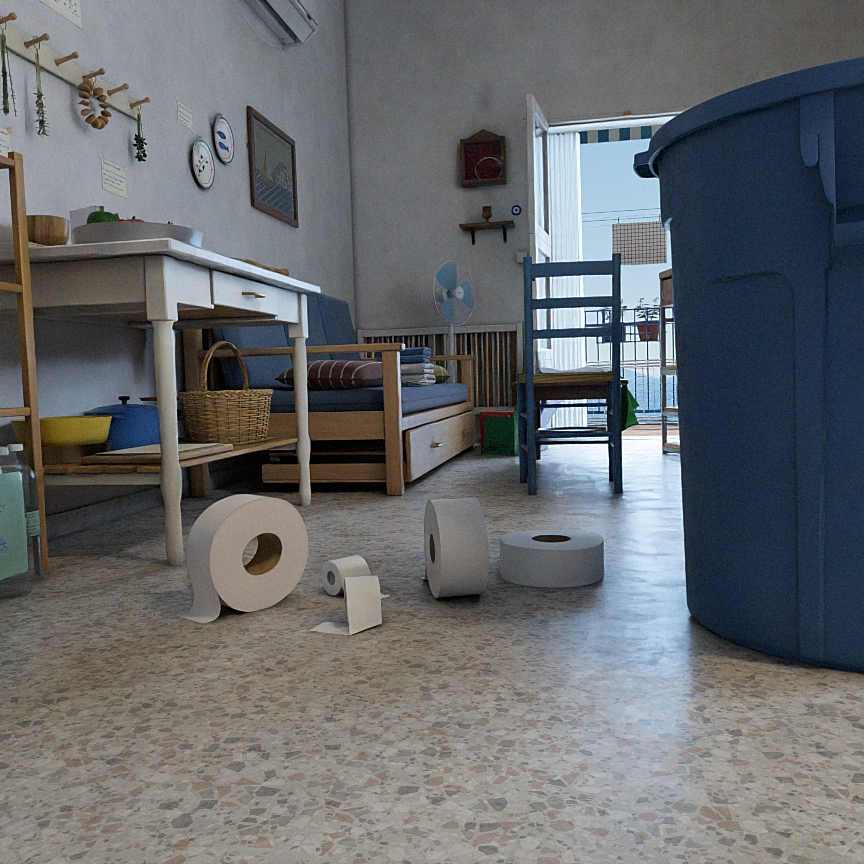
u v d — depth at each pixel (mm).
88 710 1148
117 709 1148
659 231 6906
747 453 1272
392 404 3153
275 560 1670
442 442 3923
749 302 1244
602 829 808
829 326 1166
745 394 1265
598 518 2547
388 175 5682
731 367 1283
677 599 1615
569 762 950
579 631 1433
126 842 811
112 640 1464
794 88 1132
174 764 976
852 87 1097
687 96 5284
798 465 1198
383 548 2193
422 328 5578
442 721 1075
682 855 761
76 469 2085
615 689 1165
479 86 5524
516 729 1043
